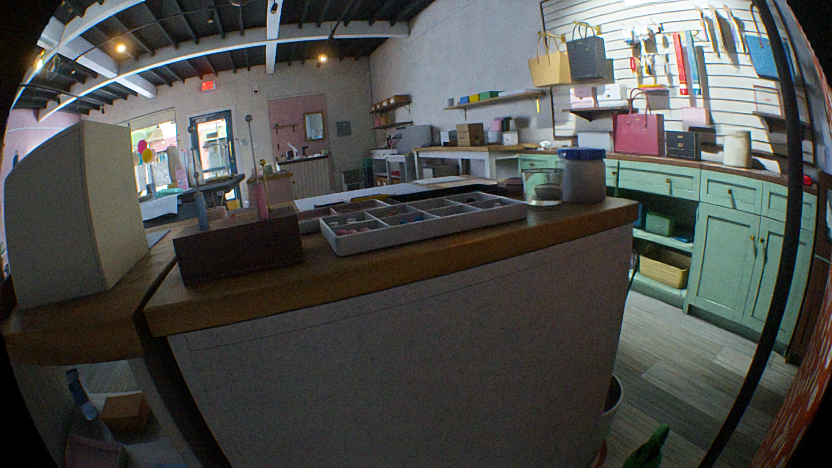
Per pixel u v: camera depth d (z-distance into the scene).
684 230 1.911
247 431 0.285
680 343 1.411
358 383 0.324
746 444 0.655
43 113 2.583
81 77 2.857
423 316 0.337
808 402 0.070
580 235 0.406
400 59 5.682
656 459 0.703
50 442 0.193
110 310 0.221
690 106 1.699
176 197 1.548
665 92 1.847
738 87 1.309
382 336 0.323
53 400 0.363
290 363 0.291
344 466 0.339
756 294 1.171
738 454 0.640
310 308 0.289
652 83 1.920
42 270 0.212
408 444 0.368
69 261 0.237
